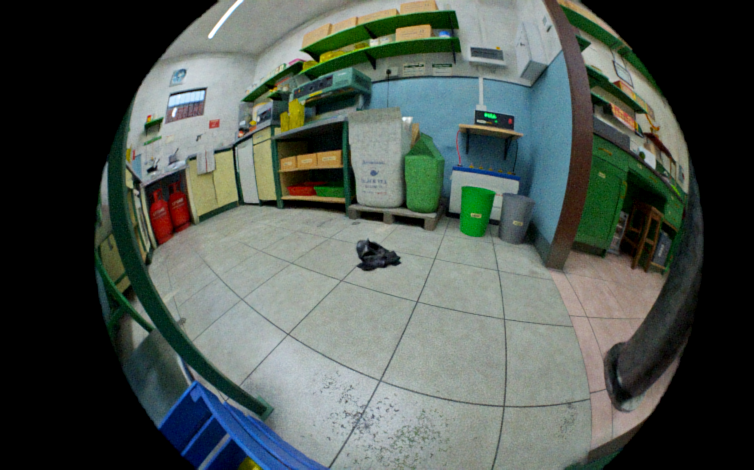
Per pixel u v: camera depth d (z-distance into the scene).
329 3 0.692
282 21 0.753
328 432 0.228
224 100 1.322
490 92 1.055
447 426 0.253
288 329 0.468
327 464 0.156
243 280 0.642
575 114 0.429
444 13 0.603
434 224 1.148
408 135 1.197
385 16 0.717
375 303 0.602
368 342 0.463
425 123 1.368
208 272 0.649
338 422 0.255
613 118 0.583
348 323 0.519
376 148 1.075
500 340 0.451
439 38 0.776
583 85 0.321
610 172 0.604
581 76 0.297
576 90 0.361
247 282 0.635
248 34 0.669
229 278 0.638
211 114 1.242
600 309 0.461
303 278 0.700
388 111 0.930
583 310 0.486
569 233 0.672
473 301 0.608
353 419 0.267
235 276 0.658
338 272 0.751
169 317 0.093
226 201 1.707
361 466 0.166
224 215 1.586
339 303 0.592
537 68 0.588
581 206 0.597
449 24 0.752
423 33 0.784
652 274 0.532
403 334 0.492
